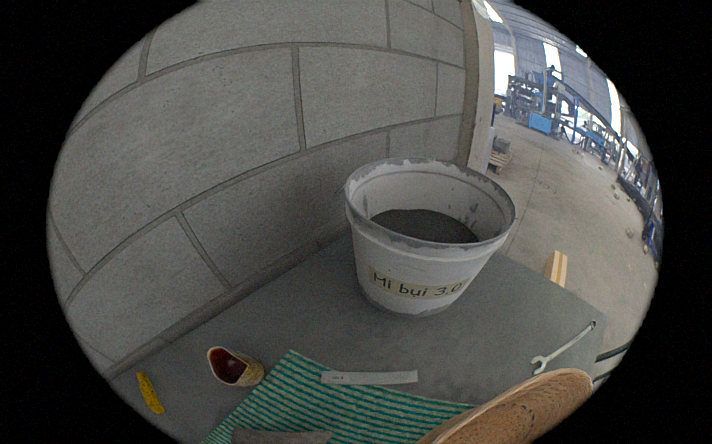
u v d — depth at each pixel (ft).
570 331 0.809
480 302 1.122
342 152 1.304
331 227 1.605
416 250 0.686
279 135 0.960
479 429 0.457
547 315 0.960
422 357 0.904
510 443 0.252
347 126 1.213
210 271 1.045
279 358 0.904
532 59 23.373
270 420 0.592
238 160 0.884
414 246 0.676
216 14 0.285
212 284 1.088
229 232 1.037
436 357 0.895
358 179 0.993
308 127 1.044
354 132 1.277
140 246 0.679
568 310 0.939
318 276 1.313
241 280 1.240
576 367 0.560
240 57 0.569
